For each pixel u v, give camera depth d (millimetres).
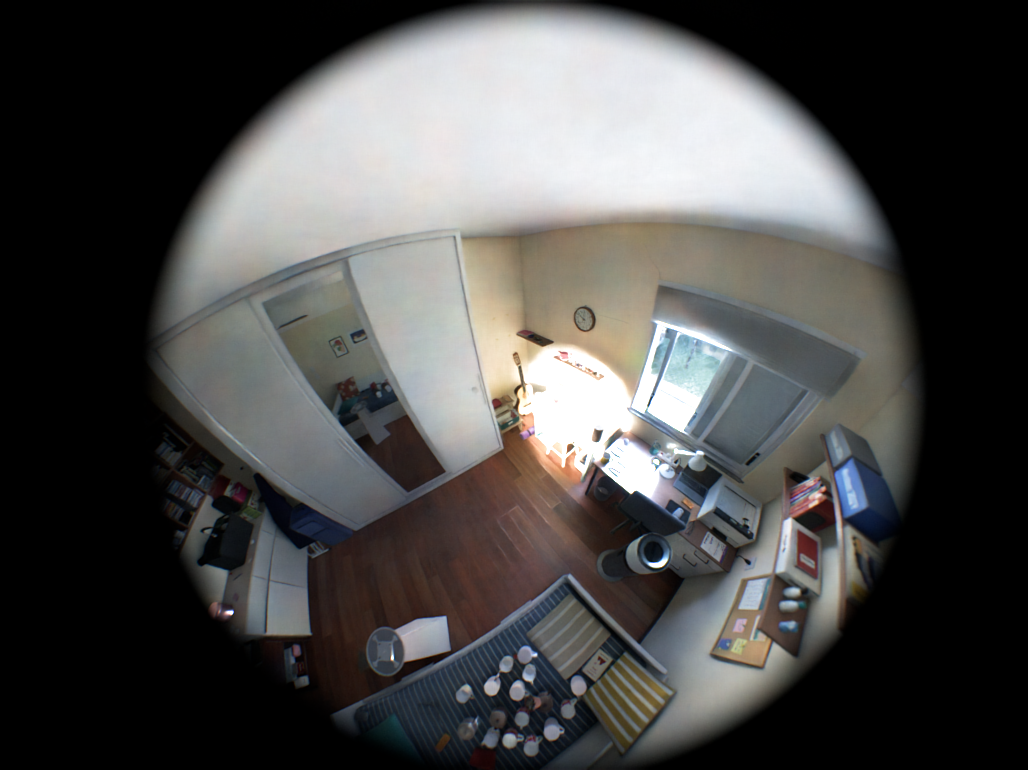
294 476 1003
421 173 317
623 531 1695
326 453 1165
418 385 1517
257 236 215
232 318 447
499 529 1809
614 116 164
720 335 894
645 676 429
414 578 1336
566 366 2321
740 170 196
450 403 1811
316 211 283
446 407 1802
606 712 320
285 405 840
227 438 551
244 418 637
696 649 457
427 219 742
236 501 761
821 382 484
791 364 602
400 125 144
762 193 235
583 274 1558
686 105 102
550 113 171
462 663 624
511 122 192
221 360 455
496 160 326
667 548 850
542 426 2618
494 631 864
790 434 697
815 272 380
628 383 1691
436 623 952
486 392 2015
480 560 1546
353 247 770
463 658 654
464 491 2166
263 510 976
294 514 1086
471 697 435
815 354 484
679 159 244
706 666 329
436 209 629
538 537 1734
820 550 287
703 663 354
